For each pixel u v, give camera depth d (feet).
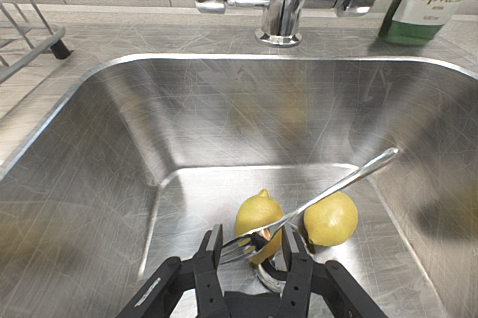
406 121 0.879
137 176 0.824
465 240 0.687
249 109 0.848
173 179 1.060
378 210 0.990
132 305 0.327
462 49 0.778
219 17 0.951
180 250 0.838
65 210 0.479
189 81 0.737
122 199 0.710
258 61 0.700
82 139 0.546
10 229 0.364
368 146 1.044
